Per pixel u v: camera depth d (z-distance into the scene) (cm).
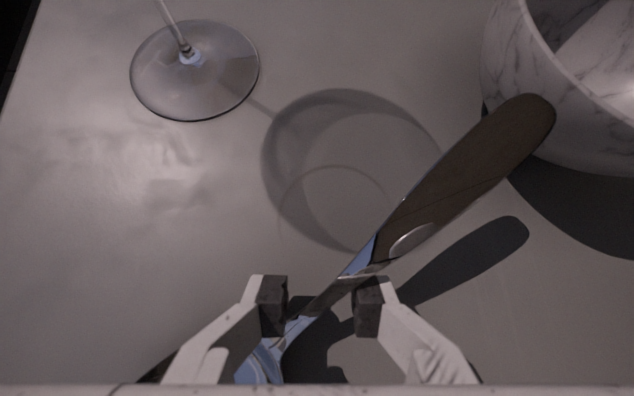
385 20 17.2
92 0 16.4
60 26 15.6
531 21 8.7
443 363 6.1
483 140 7.9
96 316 11.2
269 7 17.0
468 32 17.3
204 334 6.9
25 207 12.4
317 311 9.0
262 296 8.4
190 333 11.2
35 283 11.4
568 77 8.1
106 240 12.1
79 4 16.2
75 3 16.2
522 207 13.7
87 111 14.0
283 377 9.8
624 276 12.9
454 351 6.4
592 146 9.0
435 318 11.9
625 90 13.9
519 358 11.6
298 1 17.3
